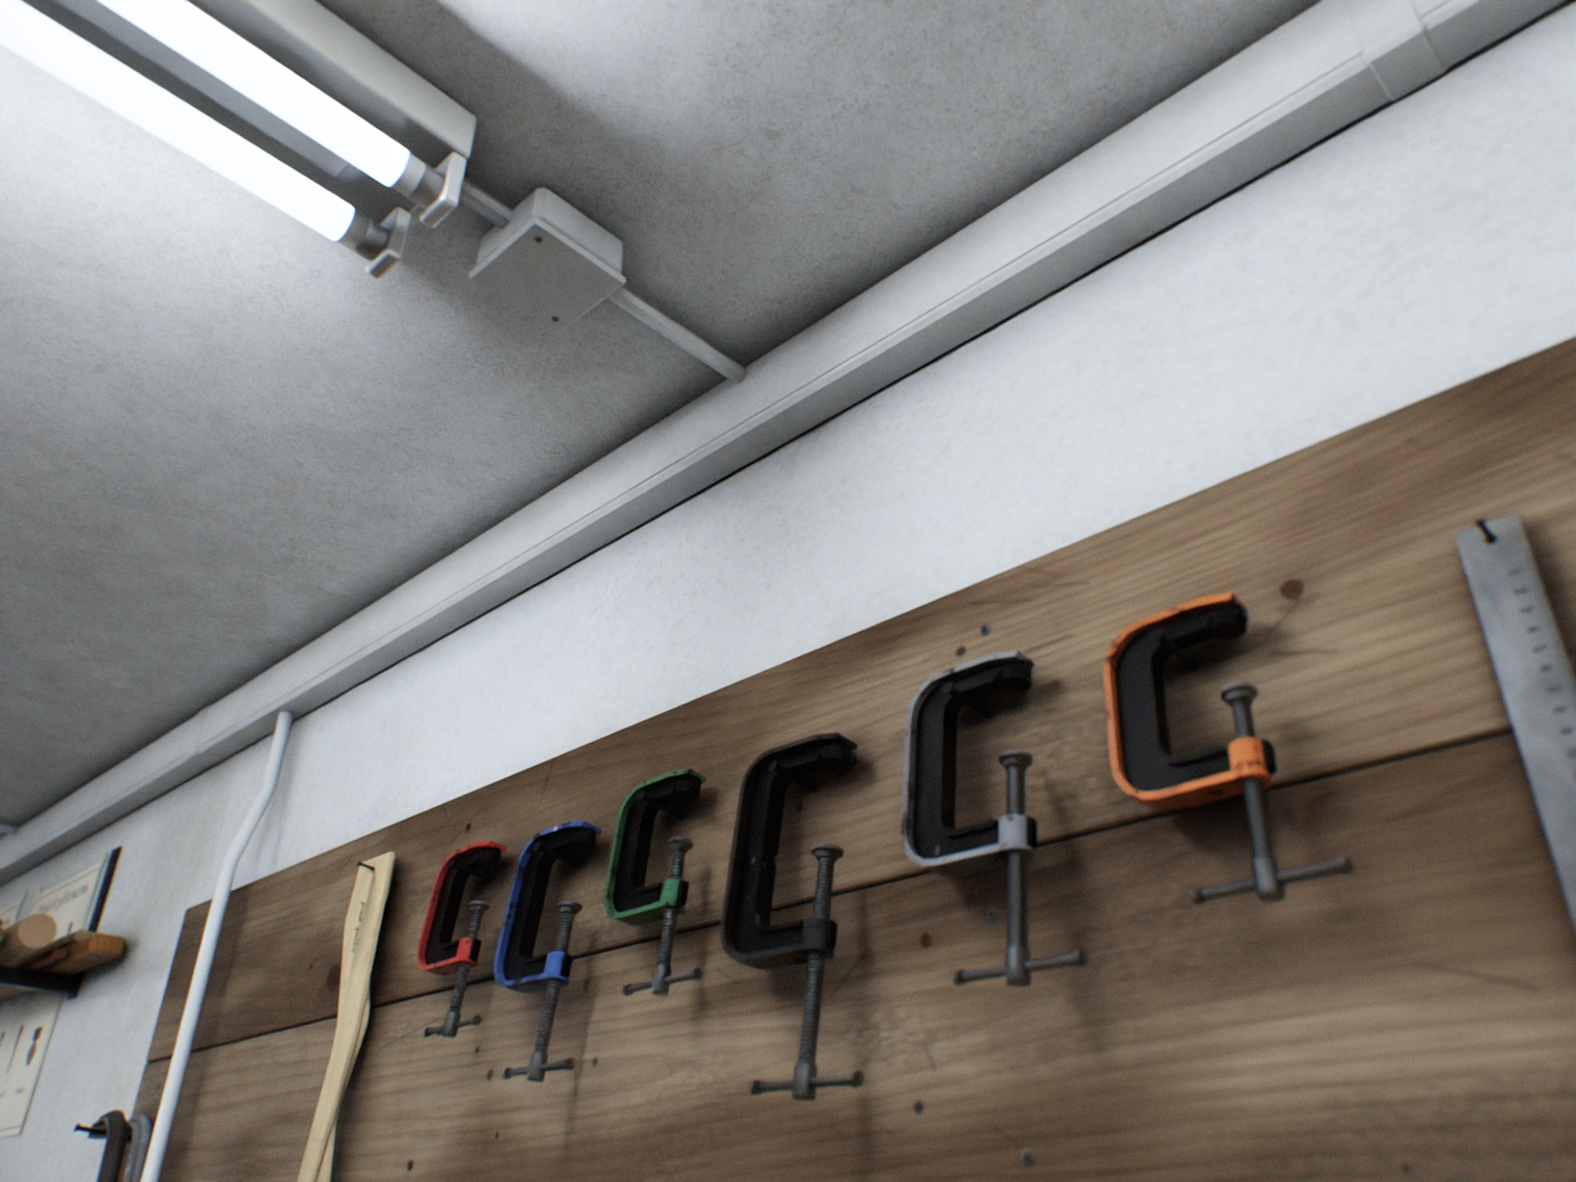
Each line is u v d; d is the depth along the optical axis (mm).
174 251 971
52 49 719
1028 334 900
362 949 1167
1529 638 549
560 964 914
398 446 1196
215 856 1628
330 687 1513
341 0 778
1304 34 763
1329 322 722
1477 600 571
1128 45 799
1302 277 748
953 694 744
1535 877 523
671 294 1006
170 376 1107
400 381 1109
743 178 899
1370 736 594
